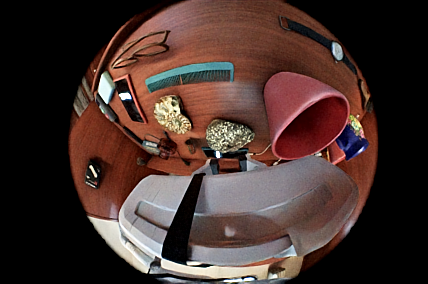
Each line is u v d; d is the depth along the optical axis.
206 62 0.085
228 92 0.126
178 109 0.139
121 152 0.233
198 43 0.060
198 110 0.161
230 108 0.154
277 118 0.061
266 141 0.233
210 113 0.167
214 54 0.075
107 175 0.128
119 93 0.084
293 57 0.055
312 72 0.059
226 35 0.051
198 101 0.143
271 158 0.333
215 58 0.080
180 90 0.123
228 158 0.328
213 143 0.193
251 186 0.052
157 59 0.067
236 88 0.119
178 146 0.298
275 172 0.058
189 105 0.151
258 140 0.232
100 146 0.110
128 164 0.269
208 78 0.107
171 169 0.374
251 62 0.081
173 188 0.057
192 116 0.175
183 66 0.086
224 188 0.054
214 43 0.061
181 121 0.166
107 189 0.103
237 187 0.053
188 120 0.164
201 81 0.109
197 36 0.050
